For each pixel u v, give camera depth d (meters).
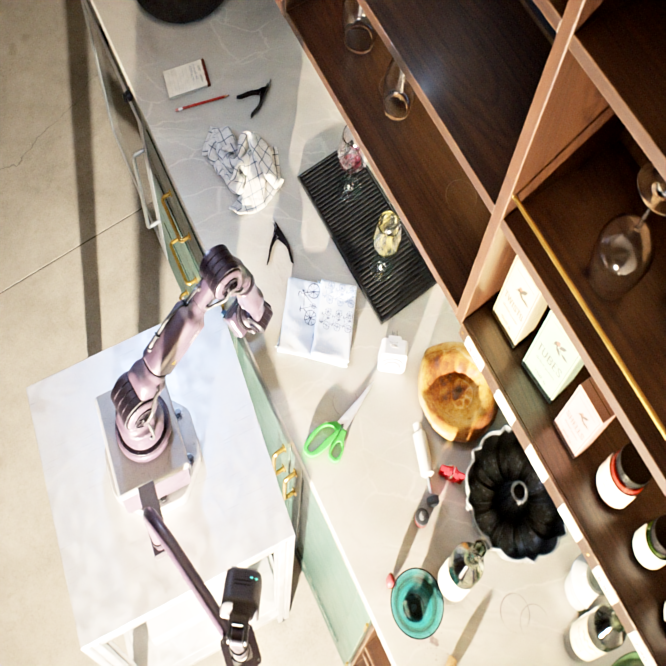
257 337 2.046
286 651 2.617
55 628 2.640
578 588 1.715
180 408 1.901
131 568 1.800
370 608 1.786
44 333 3.064
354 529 1.855
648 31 0.972
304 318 2.059
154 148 2.360
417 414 1.966
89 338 3.056
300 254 2.142
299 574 2.715
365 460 1.920
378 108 1.741
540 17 1.407
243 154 2.196
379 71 1.781
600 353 1.186
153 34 2.443
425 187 1.661
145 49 2.420
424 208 1.640
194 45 2.426
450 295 1.563
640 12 0.984
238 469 1.892
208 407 1.952
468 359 1.973
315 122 2.314
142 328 3.074
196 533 1.832
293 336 2.034
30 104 3.496
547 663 1.739
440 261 1.592
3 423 2.920
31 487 2.827
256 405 2.337
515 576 1.813
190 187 2.224
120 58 2.406
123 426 1.644
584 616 1.657
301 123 2.312
